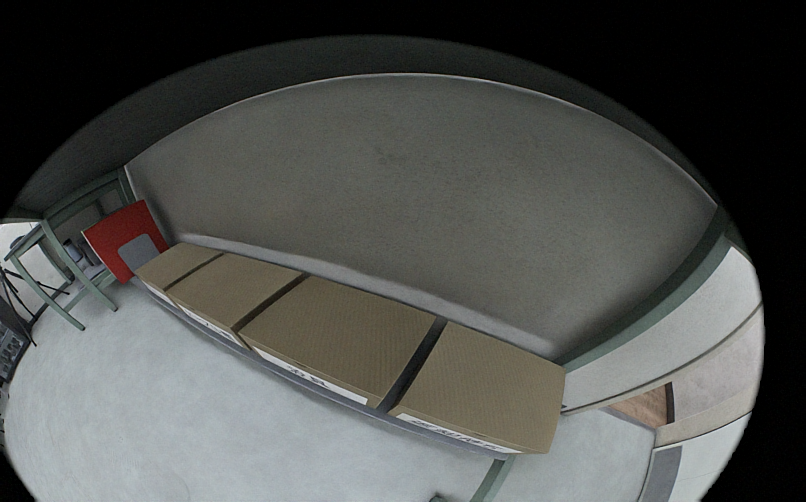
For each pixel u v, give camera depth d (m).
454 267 0.340
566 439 0.492
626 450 0.419
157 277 0.407
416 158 0.197
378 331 0.340
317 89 0.101
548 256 0.240
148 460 0.372
